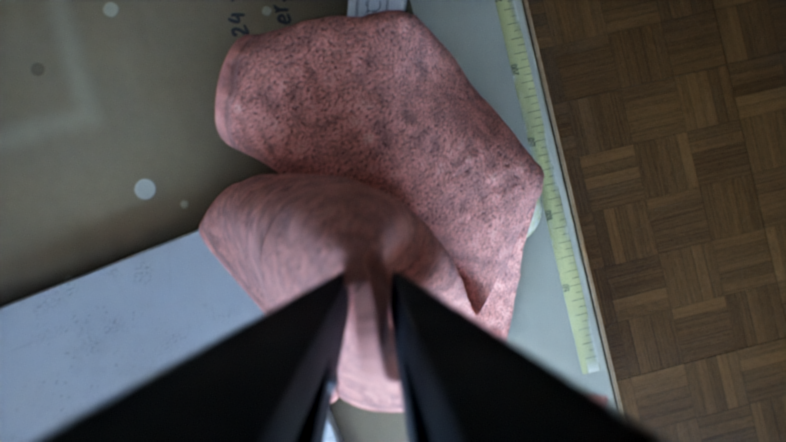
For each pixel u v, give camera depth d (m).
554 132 0.340
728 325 1.129
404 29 0.238
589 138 1.114
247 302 0.317
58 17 0.324
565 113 1.111
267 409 0.051
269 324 0.071
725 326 1.128
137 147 0.327
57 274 0.324
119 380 0.314
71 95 0.325
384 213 0.124
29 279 0.324
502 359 0.062
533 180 0.269
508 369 0.060
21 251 0.323
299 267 0.122
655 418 1.122
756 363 1.132
